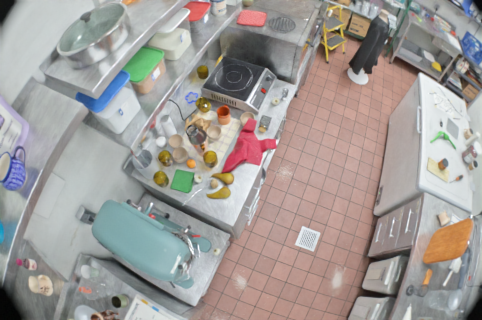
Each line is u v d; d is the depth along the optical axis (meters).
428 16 2.320
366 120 2.630
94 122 0.931
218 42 1.879
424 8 2.271
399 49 2.823
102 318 0.886
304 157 2.443
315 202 2.249
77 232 1.067
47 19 0.520
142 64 0.930
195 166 1.439
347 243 2.071
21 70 0.512
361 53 2.345
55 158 0.499
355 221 2.156
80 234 1.095
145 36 0.661
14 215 0.406
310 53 2.057
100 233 0.954
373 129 2.580
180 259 0.958
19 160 0.423
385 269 1.524
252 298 1.890
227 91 1.541
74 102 0.542
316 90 2.803
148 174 1.342
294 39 1.420
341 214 2.192
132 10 0.718
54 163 0.500
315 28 1.813
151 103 0.960
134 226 0.974
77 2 0.605
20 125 0.474
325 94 2.779
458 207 1.322
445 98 1.741
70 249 1.025
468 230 0.836
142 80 0.893
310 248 2.067
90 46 0.536
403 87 2.875
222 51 1.722
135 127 0.913
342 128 2.583
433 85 1.802
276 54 1.545
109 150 1.171
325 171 2.377
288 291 1.909
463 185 1.376
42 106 0.546
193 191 1.376
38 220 0.770
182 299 1.373
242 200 1.353
